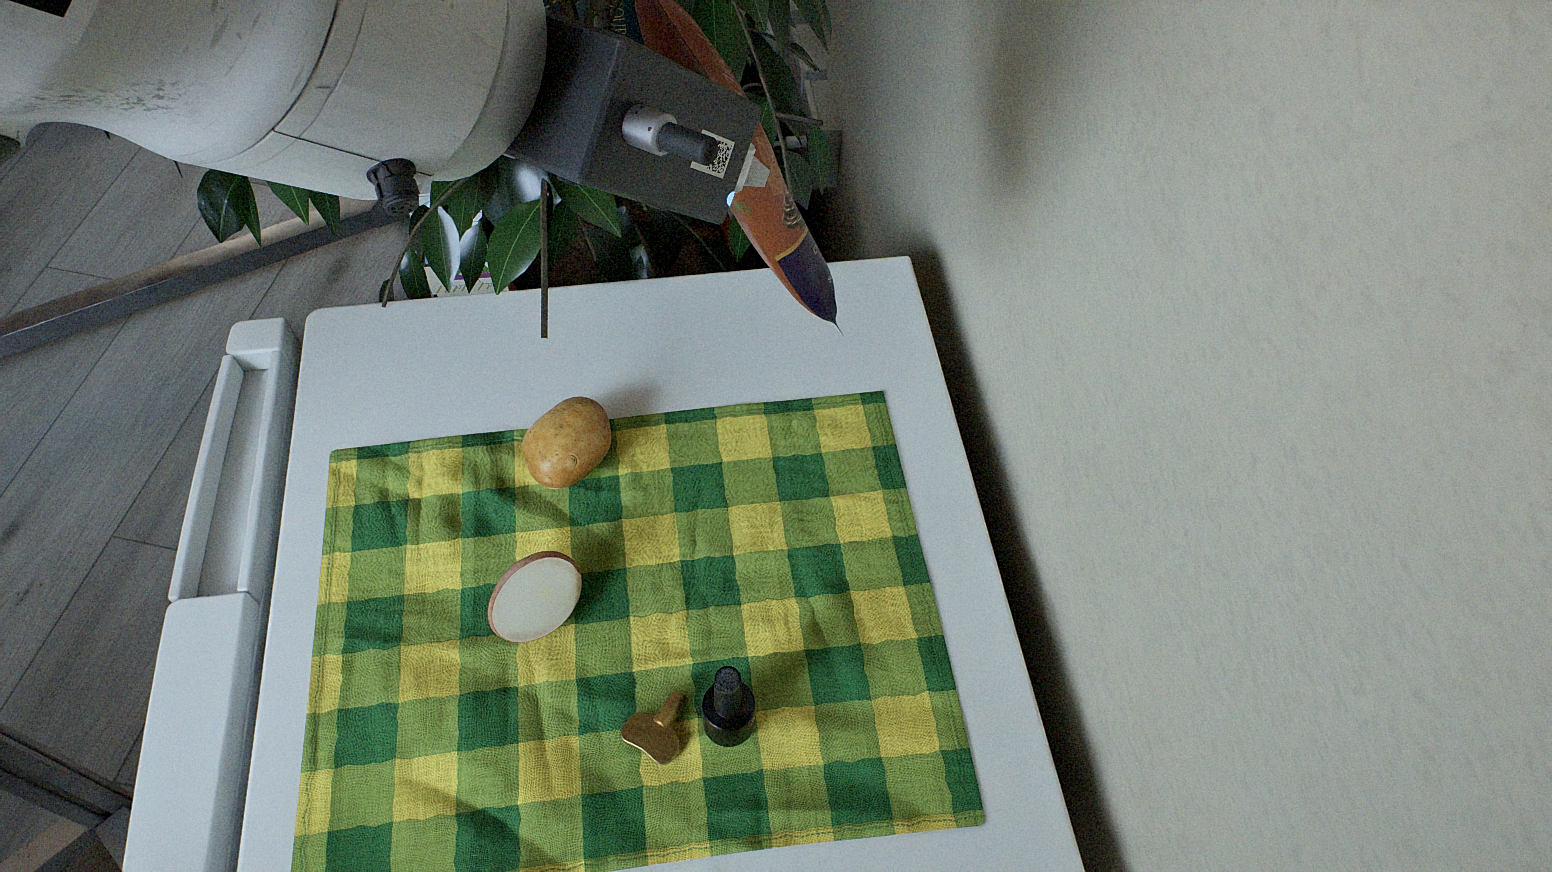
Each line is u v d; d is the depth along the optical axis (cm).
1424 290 30.6
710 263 90.5
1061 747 65.4
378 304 73.5
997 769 57.3
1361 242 33.0
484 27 24.5
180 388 170.5
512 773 56.4
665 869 54.1
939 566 63.8
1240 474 41.4
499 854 54.1
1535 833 28.7
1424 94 29.8
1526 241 26.9
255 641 63.0
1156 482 48.7
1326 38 33.7
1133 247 48.5
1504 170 27.3
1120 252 49.9
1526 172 26.7
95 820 120.2
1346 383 34.5
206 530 66.3
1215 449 43.1
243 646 60.9
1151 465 49.0
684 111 29.8
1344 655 36.1
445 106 24.7
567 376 70.7
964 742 57.9
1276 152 36.9
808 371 71.5
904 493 66.3
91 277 182.4
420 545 63.5
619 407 69.4
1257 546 40.8
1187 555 46.5
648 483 66.3
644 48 27.5
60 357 173.1
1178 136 43.4
